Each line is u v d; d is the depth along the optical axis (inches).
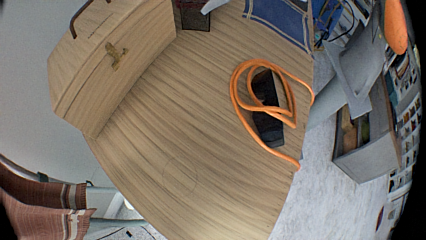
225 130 10.20
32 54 5.26
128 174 8.78
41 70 7.19
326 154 41.68
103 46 7.17
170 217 7.81
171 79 11.81
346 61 14.03
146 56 11.43
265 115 9.20
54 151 11.15
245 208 8.06
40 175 5.88
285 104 11.01
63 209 4.61
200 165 9.25
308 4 19.49
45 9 5.03
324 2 39.71
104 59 7.70
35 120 7.30
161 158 9.37
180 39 13.65
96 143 9.48
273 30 14.62
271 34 14.38
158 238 32.58
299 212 34.35
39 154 8.10
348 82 13.89
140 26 9.21
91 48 6.49
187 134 10.07
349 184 34.16
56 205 4.90
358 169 27.01
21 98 4.59
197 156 9.49
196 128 10.25
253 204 8.14
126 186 8.42
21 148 4.51
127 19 7.87
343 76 14.68
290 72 12.35
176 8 15.94
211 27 14.39
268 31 14.55
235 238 7.22
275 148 9.62
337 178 36.82
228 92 11.38
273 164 9.17
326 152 42.00
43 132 8.87
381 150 14.04
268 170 9.02
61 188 5.94
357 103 12.84
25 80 4.94
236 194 8.47
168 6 10.57
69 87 5.80
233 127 10.28
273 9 16.55
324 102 22.01
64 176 13.48
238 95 11.28
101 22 7.50
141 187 8.50
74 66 6.03
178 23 14.68
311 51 13.82
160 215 7.82
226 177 8.94
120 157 9.22
